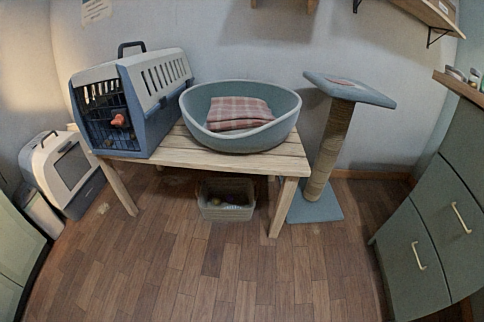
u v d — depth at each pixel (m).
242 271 0.557
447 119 0.520
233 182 0.828
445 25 0.220
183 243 0.642
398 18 0.395
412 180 0.837
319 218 0.716
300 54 0.612
